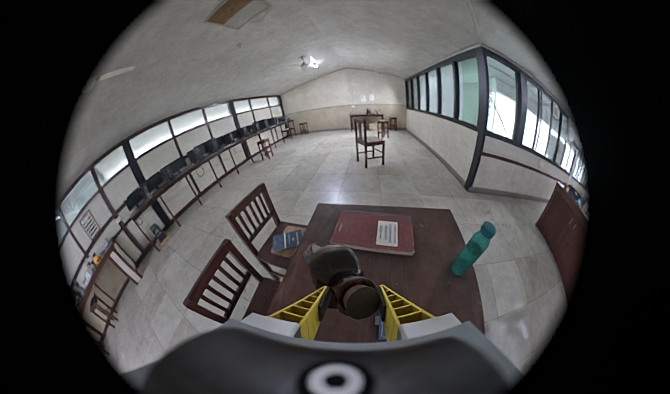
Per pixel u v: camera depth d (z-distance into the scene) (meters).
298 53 2.349
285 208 2.126
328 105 5.887
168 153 2.098
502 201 1.352
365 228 0.608
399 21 0.781
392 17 0.739
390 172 2.537
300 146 4.918
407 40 1.260
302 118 6.573
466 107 1.494
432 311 0.302
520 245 0.710
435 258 0.445
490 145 1.166
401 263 0.471
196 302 0.373
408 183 2.175
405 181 2.233
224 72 1.802
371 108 5.486
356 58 3.140
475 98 1.155
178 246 1.733
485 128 1.072
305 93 5.713
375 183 2.305
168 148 2.068
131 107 0.604
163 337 0.535
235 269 0.626
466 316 0.235
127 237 1.187
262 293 0.734
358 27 1.268
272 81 3.697
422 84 3.090
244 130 3.925
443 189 1.907
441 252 0.456
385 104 5.183
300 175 2.945
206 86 1.887
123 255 0.921
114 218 0.900
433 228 0.557
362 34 1.512
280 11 0.751
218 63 1.395
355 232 0.600
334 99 5.640
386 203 1.877
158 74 0.611
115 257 0.674
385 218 0.633
